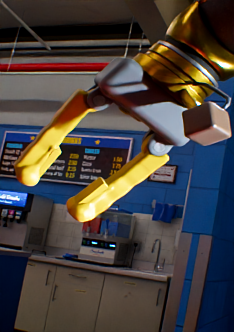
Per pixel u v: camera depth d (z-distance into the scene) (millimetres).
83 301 4504
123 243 4918
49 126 406
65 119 404
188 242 1994
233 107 2117
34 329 4593
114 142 5457
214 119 336
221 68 394
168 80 384
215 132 340
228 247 2315
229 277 2429
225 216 2175
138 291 4358
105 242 4824
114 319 4363
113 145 5452
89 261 4718
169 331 1925
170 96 398
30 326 4614
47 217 5450
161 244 5028
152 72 387
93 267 4513
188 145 5211
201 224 1997
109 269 4457
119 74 387
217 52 391
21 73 5665
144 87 392
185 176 5136
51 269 4693
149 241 5078
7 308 2766
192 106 365
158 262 4877
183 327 1911
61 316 4537
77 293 4544
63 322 4515
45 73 5550
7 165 5852
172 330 1922
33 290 4700
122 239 4886
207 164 2053
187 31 387
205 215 2001
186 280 1958
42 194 5645
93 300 4475
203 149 2075
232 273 2492
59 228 5456
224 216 2155
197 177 2053
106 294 4449
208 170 2045
